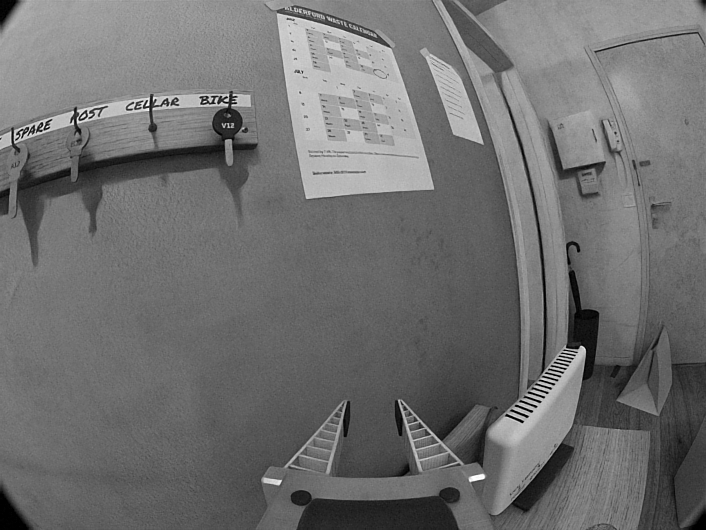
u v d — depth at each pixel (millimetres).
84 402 97
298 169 235
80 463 73
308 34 245
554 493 155
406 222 322
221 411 172
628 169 882
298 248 231
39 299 83
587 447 191
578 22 750
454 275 383
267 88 215
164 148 147
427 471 77
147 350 143
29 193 76
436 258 356
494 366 478
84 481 68
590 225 1170
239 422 180
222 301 186
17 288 68
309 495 51
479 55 1026
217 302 183
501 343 501
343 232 263
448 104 433
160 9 128
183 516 119
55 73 69
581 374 217
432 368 340
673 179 636
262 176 213
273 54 218
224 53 184
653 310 843
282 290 219
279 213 222
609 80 785
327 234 251
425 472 76
